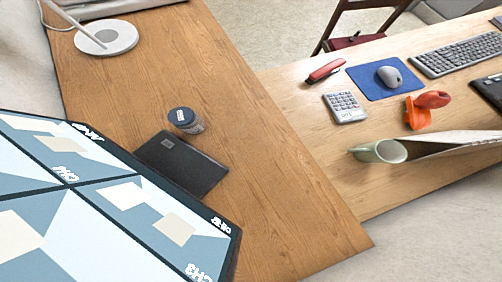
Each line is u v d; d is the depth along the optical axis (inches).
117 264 4.78
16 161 6.16
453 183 18.45
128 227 6.16
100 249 4.91
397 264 11.03
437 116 20.40
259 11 66.28
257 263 12.65
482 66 23.27
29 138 7.73
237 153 15.50
